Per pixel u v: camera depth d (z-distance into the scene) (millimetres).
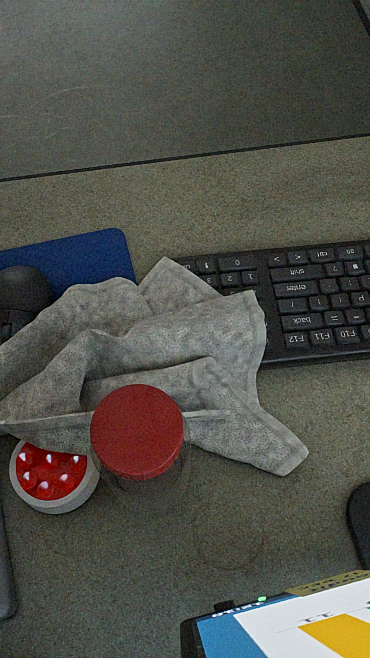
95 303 546
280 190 627
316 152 654
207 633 258
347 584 294
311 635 198
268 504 471
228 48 1863
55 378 458
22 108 1733
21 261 578
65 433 431
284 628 224
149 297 549
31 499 439
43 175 637
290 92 1767
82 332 474
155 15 1943
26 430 432
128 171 640
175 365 477
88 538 459
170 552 454
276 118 1714
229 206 617
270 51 1857
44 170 1617
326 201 620
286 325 522
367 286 544
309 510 469
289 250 574
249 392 513
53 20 1930
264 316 511
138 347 471
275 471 474
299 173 639
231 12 1951
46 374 466
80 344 469
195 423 490
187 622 318
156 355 472
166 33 1899
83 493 461
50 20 1930
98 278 569
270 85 1782
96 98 1753
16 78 1795
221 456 490
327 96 1759
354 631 188
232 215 611
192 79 1794
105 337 471
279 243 594
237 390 509
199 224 605
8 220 608
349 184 631
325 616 227
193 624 301
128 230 602
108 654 421
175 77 1798
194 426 487
